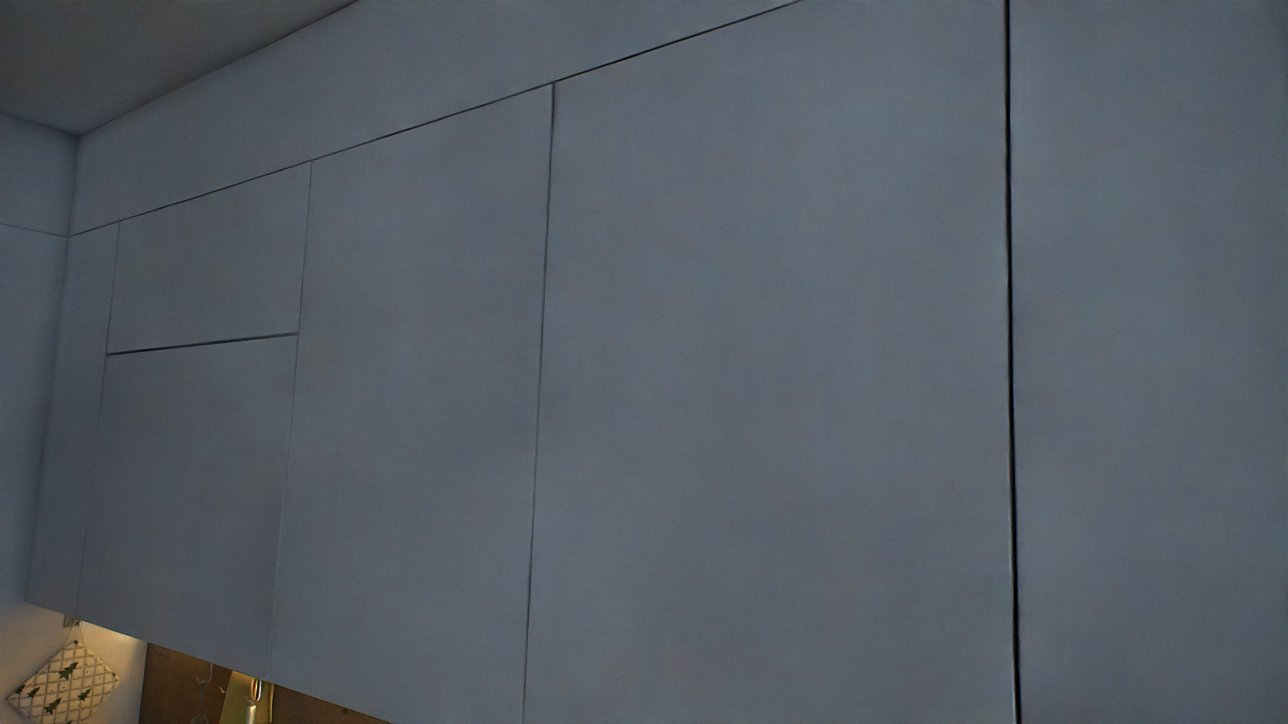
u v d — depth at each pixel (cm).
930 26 86.0
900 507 82.3
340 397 140.7
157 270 187.2
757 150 96.8
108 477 190.1
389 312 135.2
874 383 85.3
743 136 98.1
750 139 97.5
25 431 211.9
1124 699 69.7
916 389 82.6
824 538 86.6
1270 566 65.0
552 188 116.1
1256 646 65.0
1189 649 67.5
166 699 222.4
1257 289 67.4
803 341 90.5
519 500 113.3
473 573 117.0
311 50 158.7
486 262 122.6
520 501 113.2
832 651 84.8
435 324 128.0
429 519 123.8
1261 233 67.7
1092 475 72.8
